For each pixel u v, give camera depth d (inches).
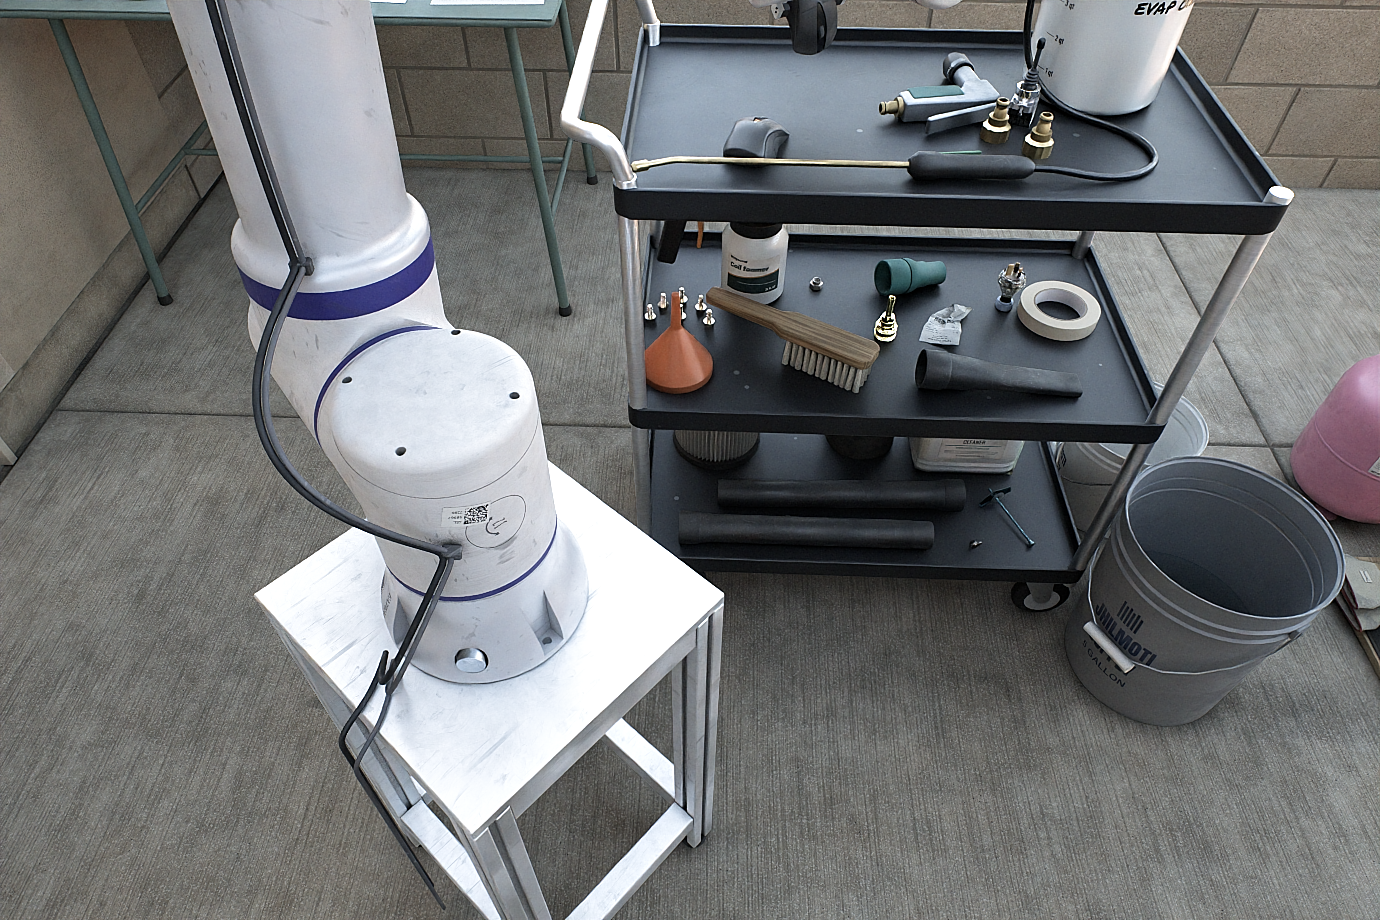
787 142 44.75
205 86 24.52
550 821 55.57
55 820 55.54
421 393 27.40
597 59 96.64
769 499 63.29
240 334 86.20
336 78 24.72
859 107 47.17
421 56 97.21
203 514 71.57
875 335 55.71
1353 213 100.40
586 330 86.71
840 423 50.56
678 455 67.88
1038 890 52.96
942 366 51.11
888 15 92.13
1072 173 41.88
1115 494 54.35
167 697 61.04
